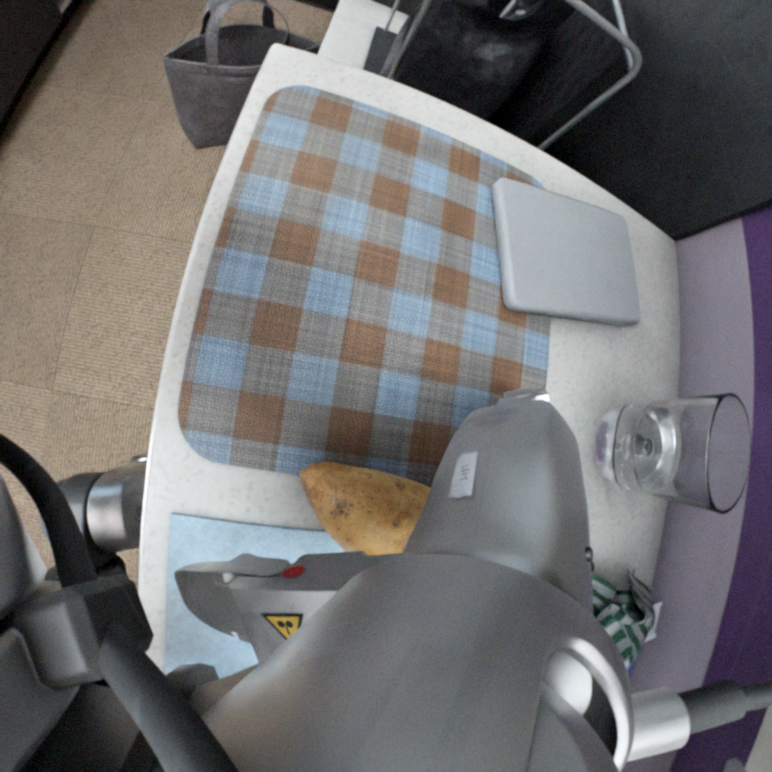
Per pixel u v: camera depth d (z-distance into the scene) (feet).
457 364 0.776
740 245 0.900
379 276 0.723
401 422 0.730
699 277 1.047
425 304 0.755
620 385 0.970
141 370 3.045
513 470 0.254
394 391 0.727
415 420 0.740
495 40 1.073
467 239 0.797
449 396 0.768
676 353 1.092
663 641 0.934
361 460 0.701
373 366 0.714
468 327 0.788
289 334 0.661
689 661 0.831
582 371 0.914
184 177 3.171
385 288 0.727
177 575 0.377
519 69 1.158
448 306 0.773
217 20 1.857
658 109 1.154
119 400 2.966
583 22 1.056
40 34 2.157
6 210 2.517
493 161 0.836
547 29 0.978
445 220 0.779
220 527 0.604
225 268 0.623
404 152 0.751
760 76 0.743
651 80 1.173
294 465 0.658
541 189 0.815
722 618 0.786
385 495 0.574
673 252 1.125
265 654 0.296
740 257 0.901
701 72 0.945
